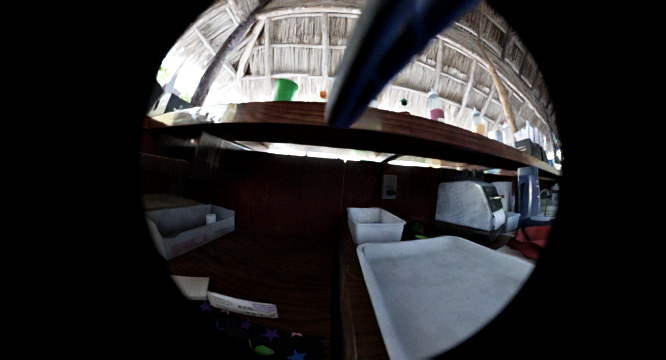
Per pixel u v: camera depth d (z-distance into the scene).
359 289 0.156
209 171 0.378
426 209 0.698
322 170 0.681
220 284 0.171
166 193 0.352
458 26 0.954
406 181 0.712
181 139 0.457
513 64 0.979
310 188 0.663
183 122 0.252
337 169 0.688
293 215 0.637
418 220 0.587
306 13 0.993
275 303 0.185
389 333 0.062
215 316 0.088
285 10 0.693
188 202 0.385
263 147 0.737
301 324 0.147
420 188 0.712
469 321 0.060
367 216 0.534
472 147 0.318
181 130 0.305
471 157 0.424
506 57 0.940
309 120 0.286
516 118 1.540
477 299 0.087
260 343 0.081
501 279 0.100
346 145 0.453
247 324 0.107
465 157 0.437
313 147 0.710
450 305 0.095
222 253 0.288
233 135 0.390
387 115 0.303
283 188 0.652
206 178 0.362
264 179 0.648
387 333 0.062
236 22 0.769
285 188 0.653
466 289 0.114
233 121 0.270
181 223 0.283
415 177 0.718
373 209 0.542
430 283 0.151
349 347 0.073
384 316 0.082
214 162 0.403
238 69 1.283
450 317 0.076
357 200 0.675
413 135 0.302
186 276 0.129
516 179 0.688
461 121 1.856
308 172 0.674
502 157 0.336
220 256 0.270
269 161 0.663
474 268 0.157
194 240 0.246
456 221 0.322
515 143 0.526
